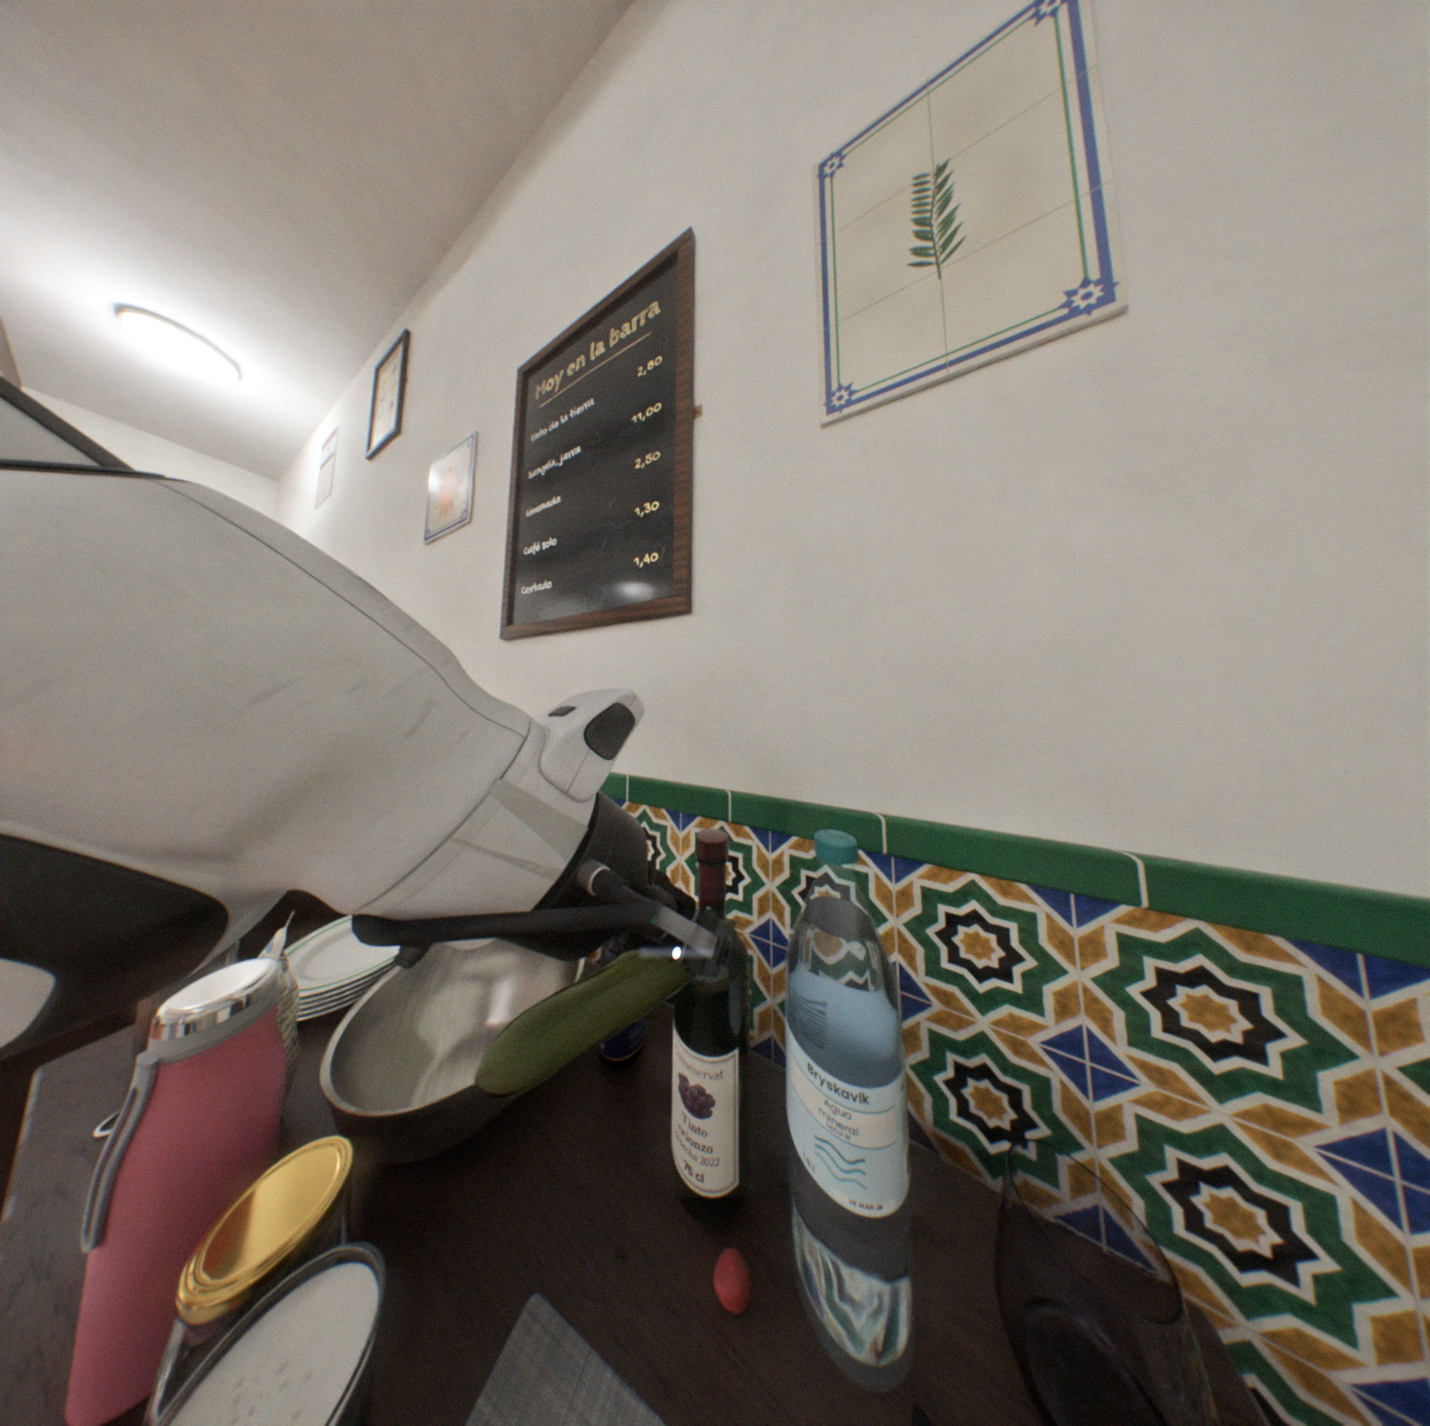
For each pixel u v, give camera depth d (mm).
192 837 75
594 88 814
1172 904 265
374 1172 285
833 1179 209
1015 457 352
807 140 509
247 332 1462
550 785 131
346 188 1047
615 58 781
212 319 1413
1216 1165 250
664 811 521
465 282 1097
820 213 478
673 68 676
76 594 62
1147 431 306
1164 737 286
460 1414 189
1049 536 333
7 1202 268
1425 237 245
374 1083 326
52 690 61
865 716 401
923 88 423
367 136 949
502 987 440
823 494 450
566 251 813
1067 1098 289
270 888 97
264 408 1848
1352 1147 224
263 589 81
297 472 2158
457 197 1064
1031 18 372
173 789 71
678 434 563
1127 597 304
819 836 266
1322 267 267
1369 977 227
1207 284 296
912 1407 190
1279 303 276
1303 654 256
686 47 662
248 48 822
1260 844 258
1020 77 372
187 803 72
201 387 1725
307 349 1532
